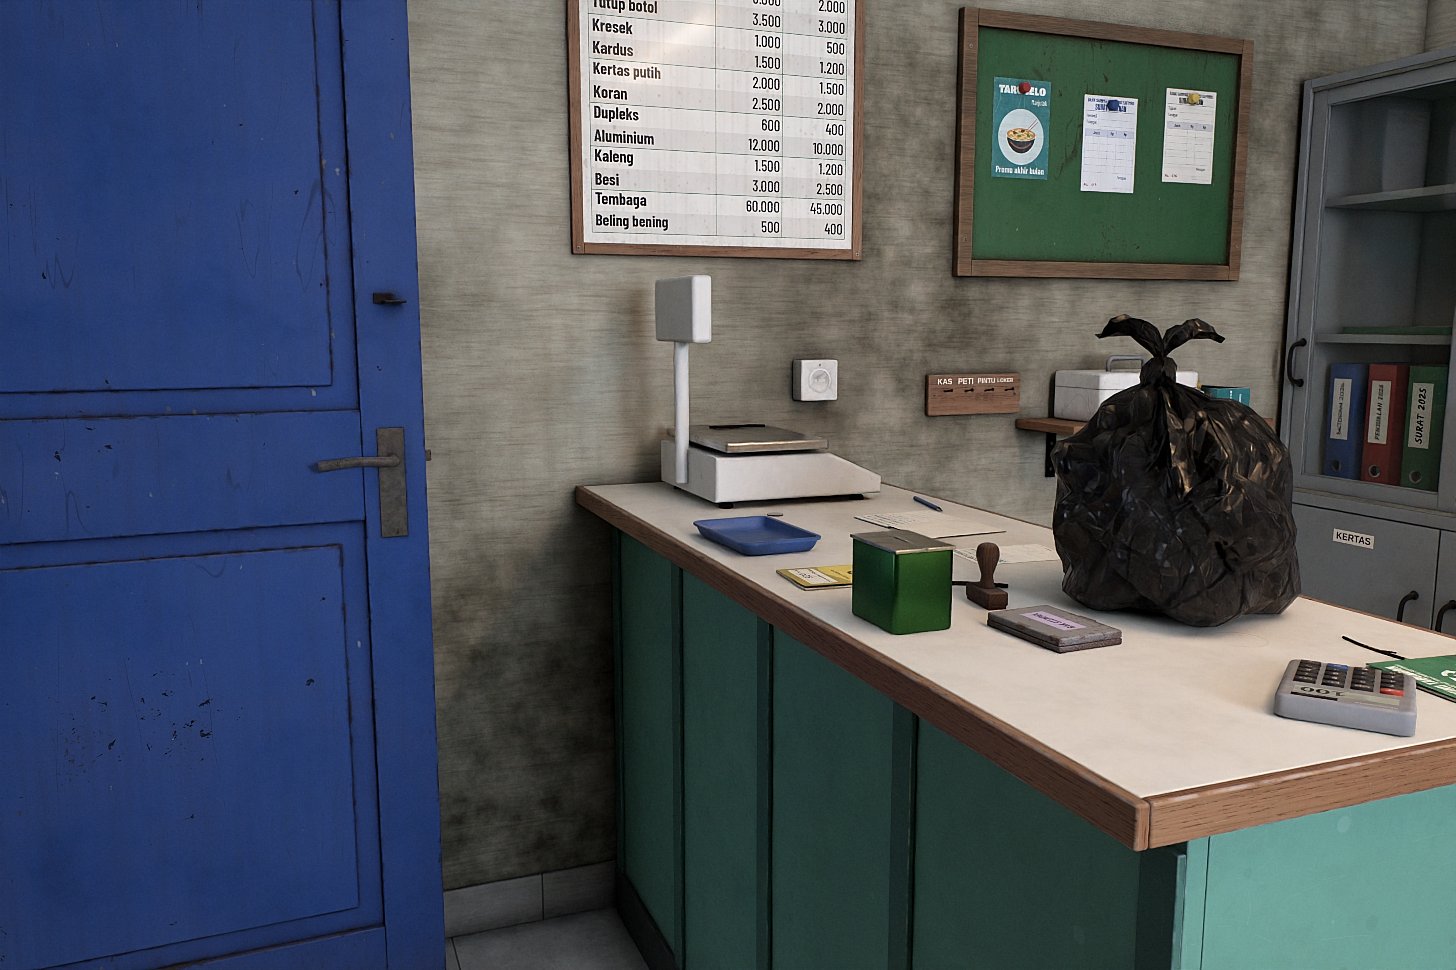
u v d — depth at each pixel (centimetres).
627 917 228.1
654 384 226.8
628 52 215.0
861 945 131.7
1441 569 248.2
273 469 177.8
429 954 198.6
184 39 165.6
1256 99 272.4
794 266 234.5
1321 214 273.5
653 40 216.4
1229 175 271.0
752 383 234.6
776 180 229.4
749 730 161.7
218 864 182.9
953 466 255.2
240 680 180.5
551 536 223.3
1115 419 126.0
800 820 146.4
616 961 217.6
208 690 178.8
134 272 167.0
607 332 221.8
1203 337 126.8
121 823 176.3
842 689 132.8
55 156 161.2
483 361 213.8
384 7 175.3
